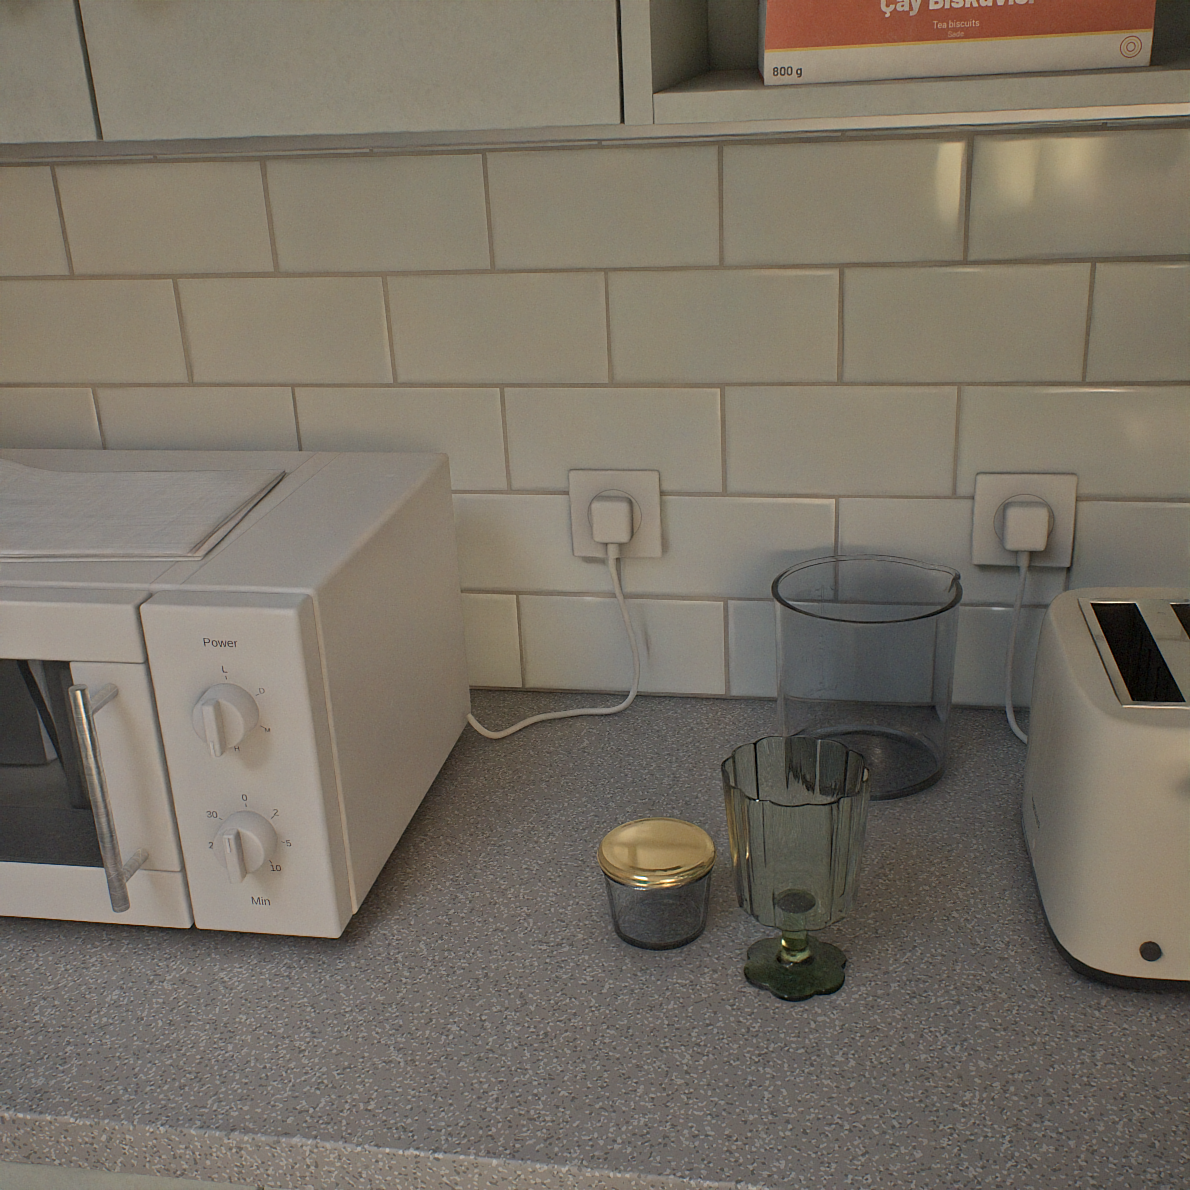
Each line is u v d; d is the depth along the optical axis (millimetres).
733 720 1348
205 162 1290
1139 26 868
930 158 1176
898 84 856
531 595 1390
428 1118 879
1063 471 1250
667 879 990
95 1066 939
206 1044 953
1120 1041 914
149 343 1364
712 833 1165
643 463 1318
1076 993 959
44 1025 980
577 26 876
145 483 1194
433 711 1229
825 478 1291
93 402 1399
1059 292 1196
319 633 976
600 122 895
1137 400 1217
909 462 1272
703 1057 917
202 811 1008
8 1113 903
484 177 1249
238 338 1345
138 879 1041
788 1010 956
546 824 1190
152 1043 957
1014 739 1288
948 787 1215
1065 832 962
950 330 1223
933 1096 876
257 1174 882
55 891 1060
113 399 1393
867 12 877
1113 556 1270
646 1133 858
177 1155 889
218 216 1305
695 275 1245
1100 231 1173
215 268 1324
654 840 1033
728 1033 938
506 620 1403
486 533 1373
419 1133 867
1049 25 872
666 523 1335
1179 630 1026
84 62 942
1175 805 901
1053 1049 910
